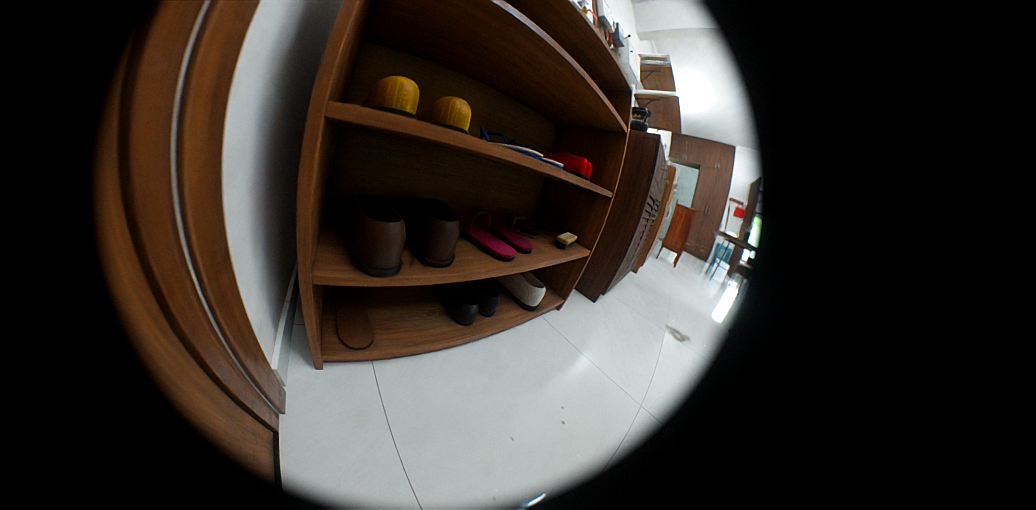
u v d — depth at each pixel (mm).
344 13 156
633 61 834
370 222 263
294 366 262
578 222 617
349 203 332
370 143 506
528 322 543
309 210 205
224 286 113
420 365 357
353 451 136
